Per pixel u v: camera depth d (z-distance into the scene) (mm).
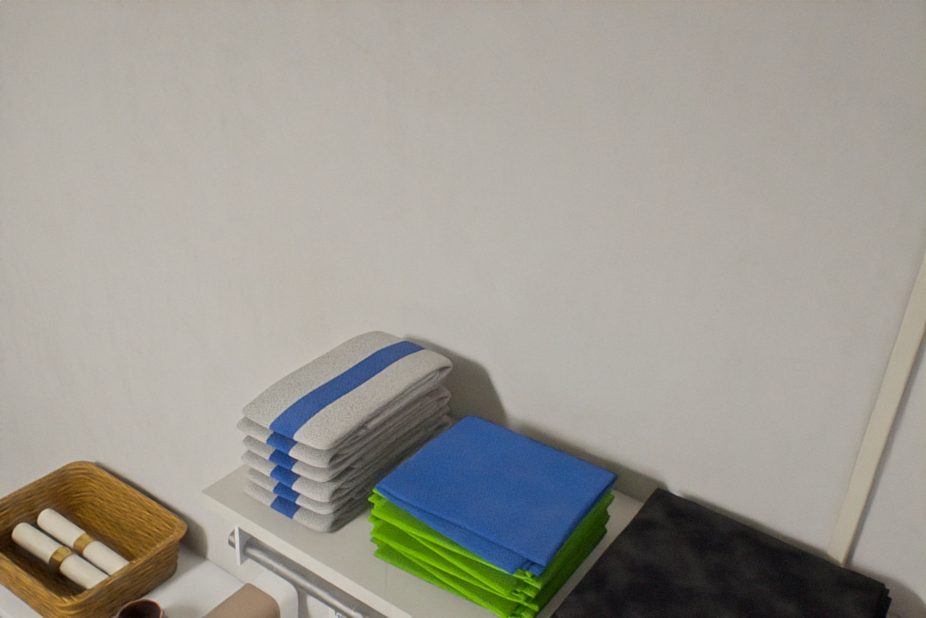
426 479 927
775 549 897
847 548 899
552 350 1041
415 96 1028
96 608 1476
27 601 1522
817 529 926
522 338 1060
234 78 1186
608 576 848
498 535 858
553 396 1064
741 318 893
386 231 1125
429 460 956
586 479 946
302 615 1543
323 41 1078
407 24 1000
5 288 1748
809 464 906
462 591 864
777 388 897
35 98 1466
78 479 1732
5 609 1519
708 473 978
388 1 1004
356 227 1153
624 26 859
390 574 905
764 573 867
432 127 1029
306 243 1216
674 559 876
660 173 889
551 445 1092
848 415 865
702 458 975
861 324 828
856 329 832
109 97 1353
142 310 1501
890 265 795
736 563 877
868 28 741
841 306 832
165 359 1512
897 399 819
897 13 725
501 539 853
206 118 1245
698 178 869
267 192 1226
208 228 1326
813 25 764
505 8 924
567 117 927
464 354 1122
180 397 1526
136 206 1409
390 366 1027
